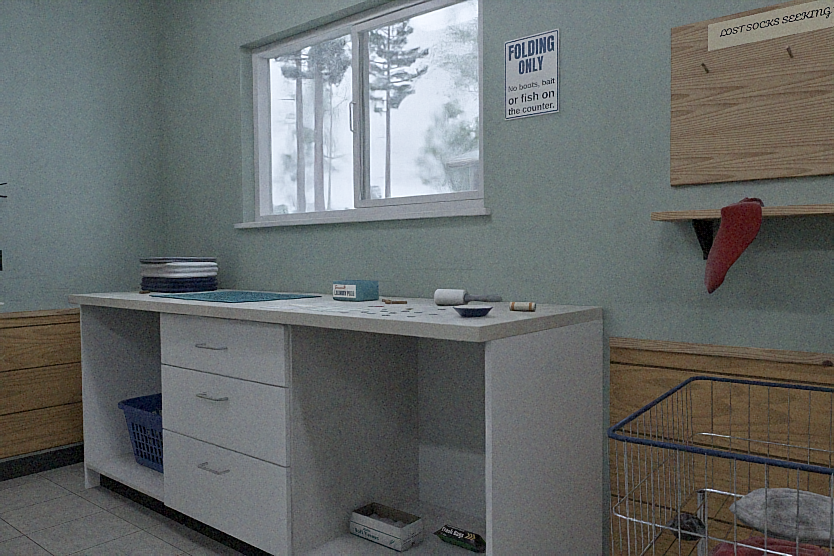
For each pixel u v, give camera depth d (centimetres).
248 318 203.7
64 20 323.8
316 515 207.4
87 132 333.1
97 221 337.7
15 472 309.8
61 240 324.4
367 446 224.7
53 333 321.8
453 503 236.2
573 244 205.0
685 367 183.8
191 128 342.4
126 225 349.4
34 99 314.0
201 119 336.1
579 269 204.0
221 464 221.3
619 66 193.6
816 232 162.7
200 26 333.9
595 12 197.8
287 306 210.1
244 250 316.1
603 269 198.9
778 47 165.5
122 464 291.8
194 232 343.8
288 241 294.5
